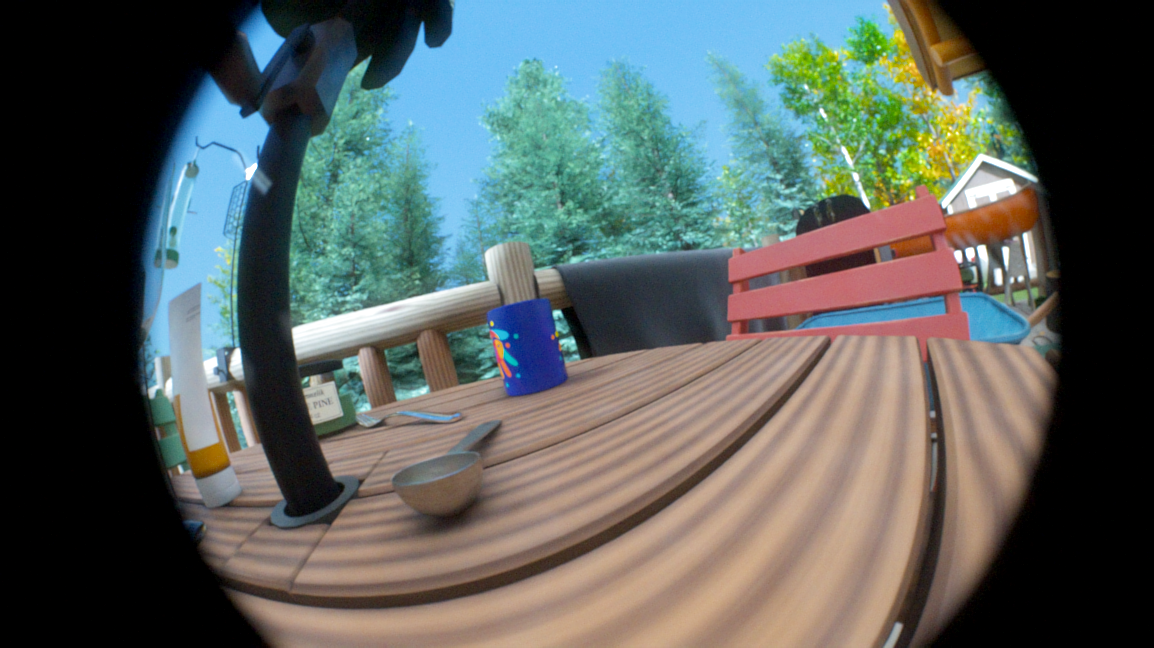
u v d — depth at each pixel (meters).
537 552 0.057
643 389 0.195
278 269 0.069
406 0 0.149
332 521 0.058
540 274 0.641
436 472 0.091
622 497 0.077
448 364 0.537
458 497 0.069
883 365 0.085
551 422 0.169
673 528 0.056
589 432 0.140
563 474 0.100
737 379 0.156
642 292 0.749
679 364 0.241
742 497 0.059
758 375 0.149
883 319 0.620
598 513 0.071
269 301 0.063
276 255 0.067
